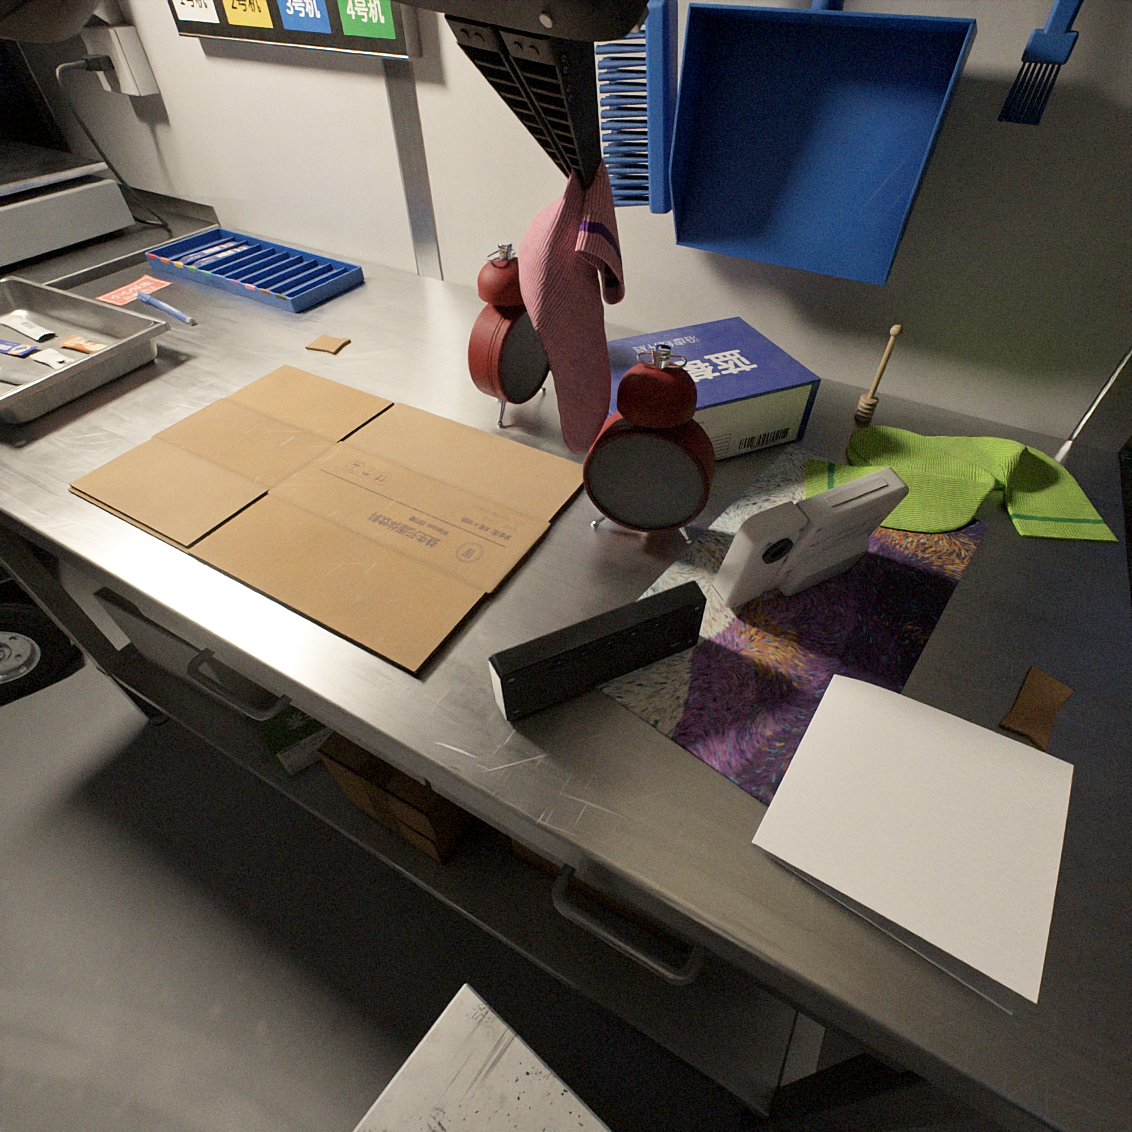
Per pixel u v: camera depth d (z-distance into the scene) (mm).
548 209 387
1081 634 503
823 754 416
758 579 485
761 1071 774
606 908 897
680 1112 896
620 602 524
